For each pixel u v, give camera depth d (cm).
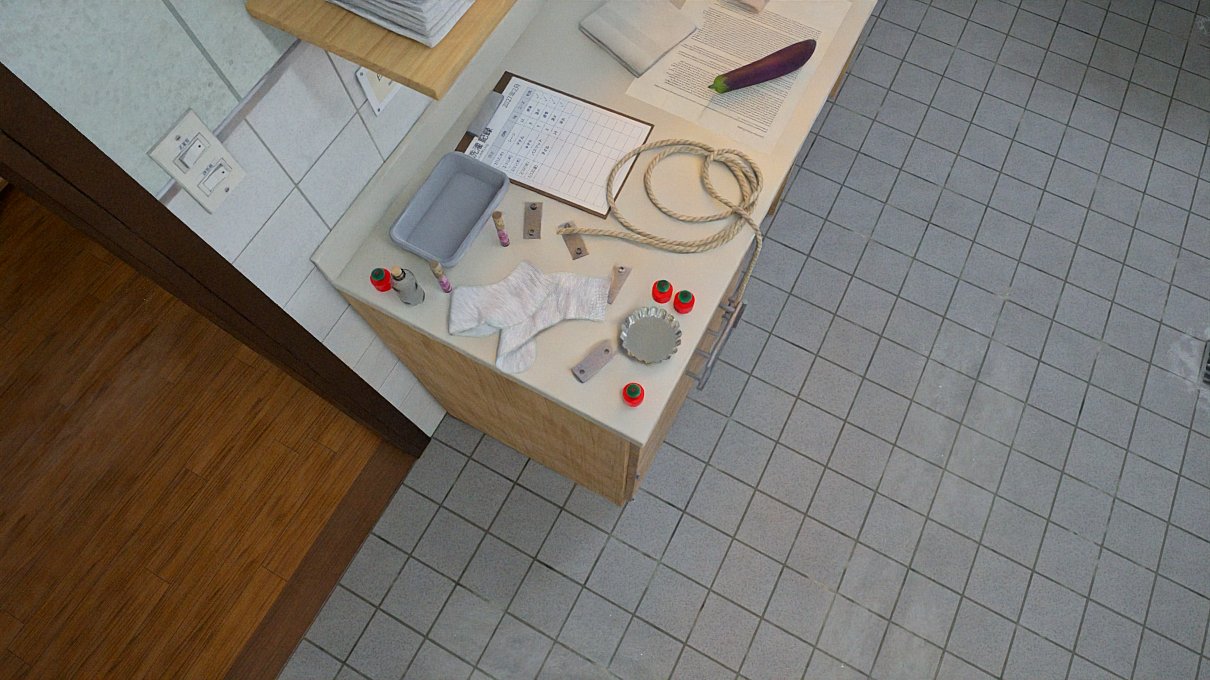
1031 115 230.2
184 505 182.5
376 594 174.9
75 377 195.1
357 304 117.3
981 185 220.1
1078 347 200.3
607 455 125.2
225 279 90.3
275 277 100.1
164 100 71.4
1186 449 189.7
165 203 76.6
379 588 175.4
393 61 71.7
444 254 112.9
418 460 187.3
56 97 61.6
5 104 57.5
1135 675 169.1
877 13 245.9
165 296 204.3
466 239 109.4
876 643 171.5
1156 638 172.1
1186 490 185.5
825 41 129.8
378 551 178.7
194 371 196.0
